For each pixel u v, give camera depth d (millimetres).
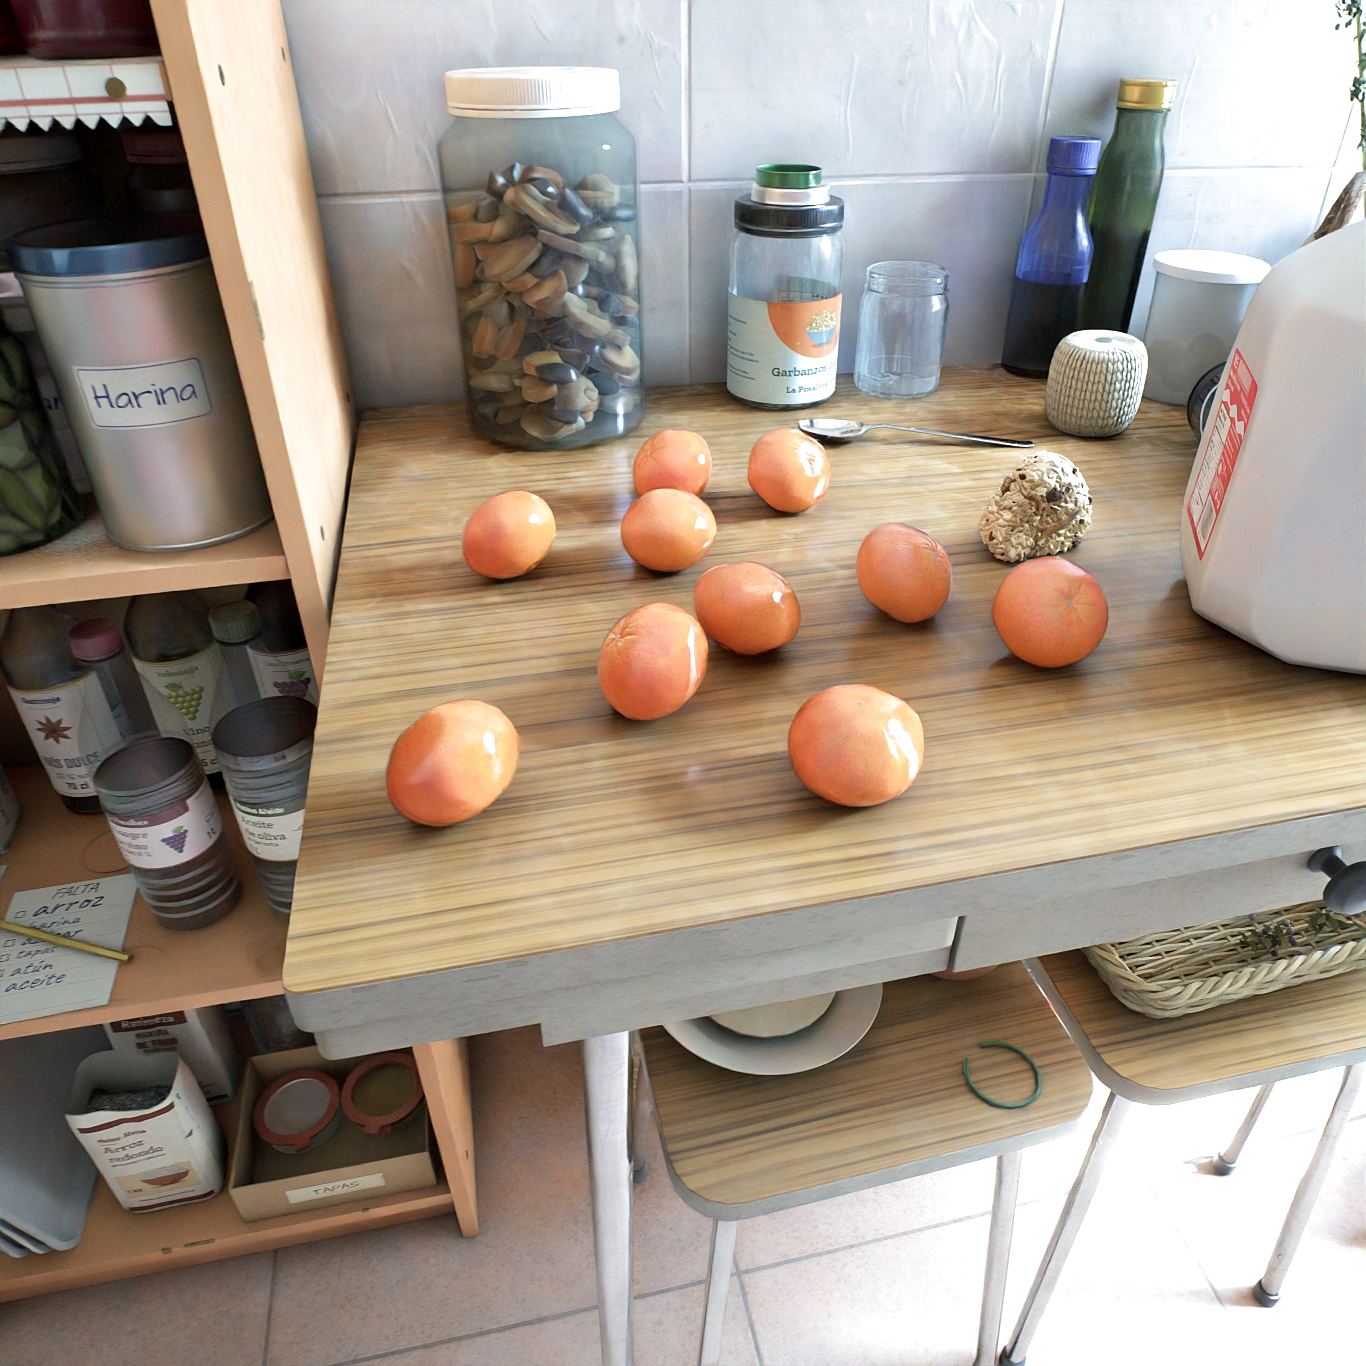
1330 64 923
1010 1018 723
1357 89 852
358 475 769
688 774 472
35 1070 992
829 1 807
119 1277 990
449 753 408
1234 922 789
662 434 693
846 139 869
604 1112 568
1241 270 842
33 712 874
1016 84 874
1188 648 563
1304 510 487
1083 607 520
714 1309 735
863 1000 723
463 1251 1020
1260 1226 1037
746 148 856
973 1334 954
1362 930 780
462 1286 992
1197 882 537
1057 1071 687
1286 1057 694
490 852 429
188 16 437
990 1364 892
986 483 755
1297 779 468
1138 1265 1006
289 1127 1009
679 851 430
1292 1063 691
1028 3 840
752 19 803
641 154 840
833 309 853
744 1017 710
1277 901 565
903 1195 1069
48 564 579
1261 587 512
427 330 880
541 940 389
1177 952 762
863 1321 965
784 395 875
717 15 796
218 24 495
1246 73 911
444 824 425
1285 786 464
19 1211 909
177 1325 958
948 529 690
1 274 583
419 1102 1028
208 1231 951
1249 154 955
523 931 393
